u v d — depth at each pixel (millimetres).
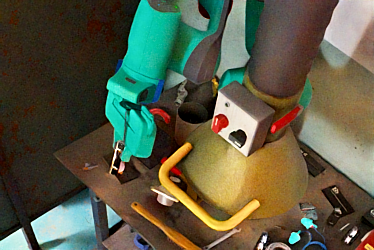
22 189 1746
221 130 754
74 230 2184
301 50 631
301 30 603
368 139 1417
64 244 2136
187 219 1331
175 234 1254
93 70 1604
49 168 1782
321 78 1399
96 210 1645
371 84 1298
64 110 1627
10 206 1761
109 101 976
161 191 1290
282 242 1357
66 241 2146
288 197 862
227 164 808
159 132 1363
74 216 2223
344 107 1406
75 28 1424
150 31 807
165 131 1491
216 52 909
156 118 1512
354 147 1473
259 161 797
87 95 1666
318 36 627
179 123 1396
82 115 1718
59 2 1322
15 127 1509
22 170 1673
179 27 894
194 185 850
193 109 1448
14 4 1225
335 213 1367
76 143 1391
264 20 626
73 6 1366
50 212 2208
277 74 664
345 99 1386
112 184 1341
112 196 1319
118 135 983
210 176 828
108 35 1548
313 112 1500
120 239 1858
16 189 1695
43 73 1446
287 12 590
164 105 1551
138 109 906
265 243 1298
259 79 686
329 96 1419
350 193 1515
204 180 837
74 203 2261
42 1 1280
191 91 1613
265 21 623
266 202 839
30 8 1267
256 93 705
